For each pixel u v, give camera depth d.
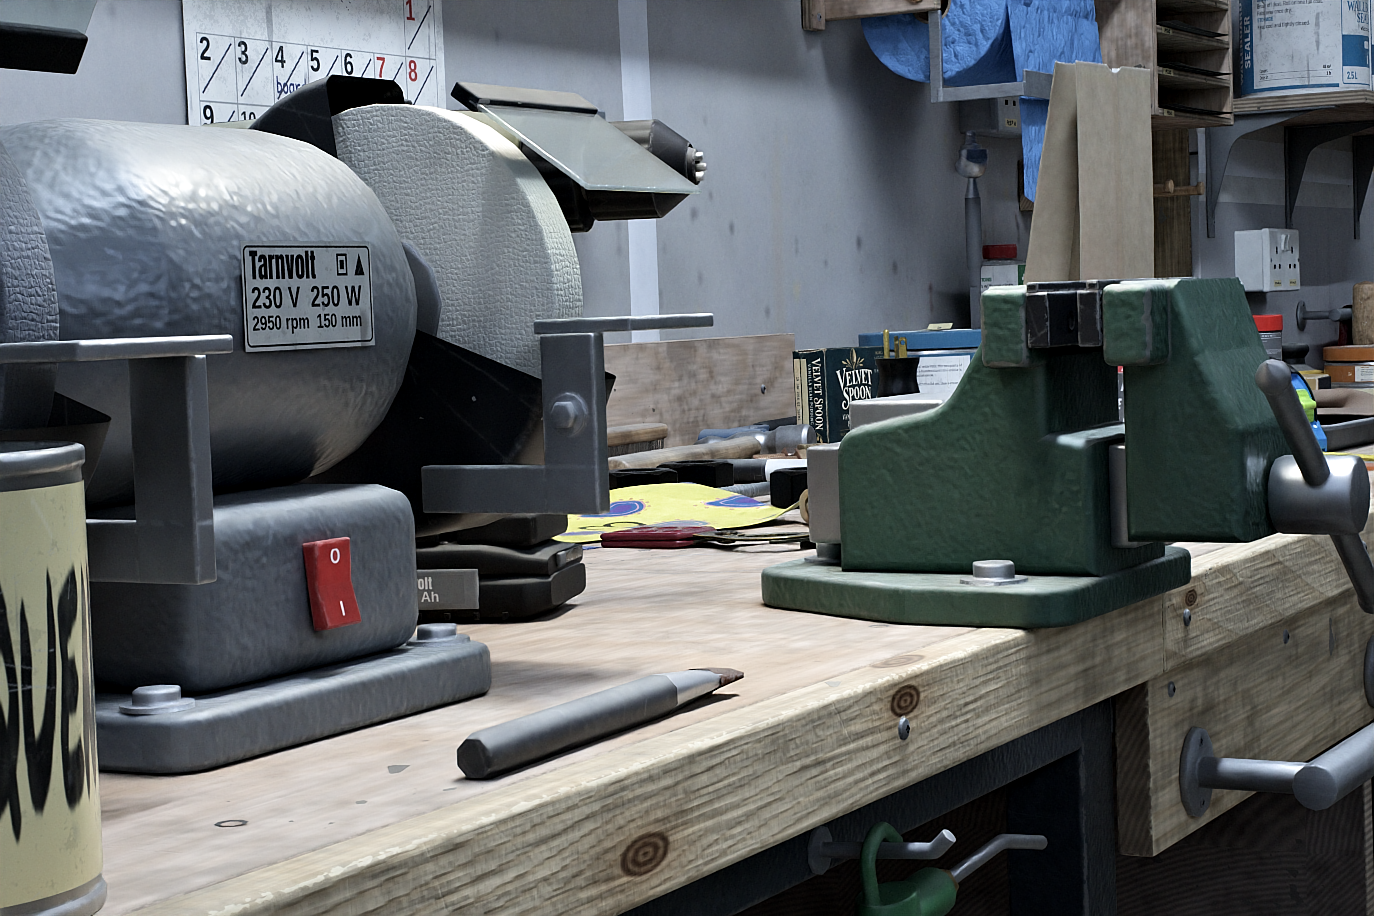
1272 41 3.287
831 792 0.840
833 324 2.541
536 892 0.684
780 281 2.441
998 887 1.729
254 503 0.796
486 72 2.003
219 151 0.808
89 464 0.697
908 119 2.701
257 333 0.781
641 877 0.732
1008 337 1.008
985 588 0.997
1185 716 1.226
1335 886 1.615
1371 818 1.616
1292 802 1.625
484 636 1.030
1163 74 2.918
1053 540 1.023
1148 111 1.866
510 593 1.066
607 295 2.162
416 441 0.924
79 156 0.761
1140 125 1.856
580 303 0.923
